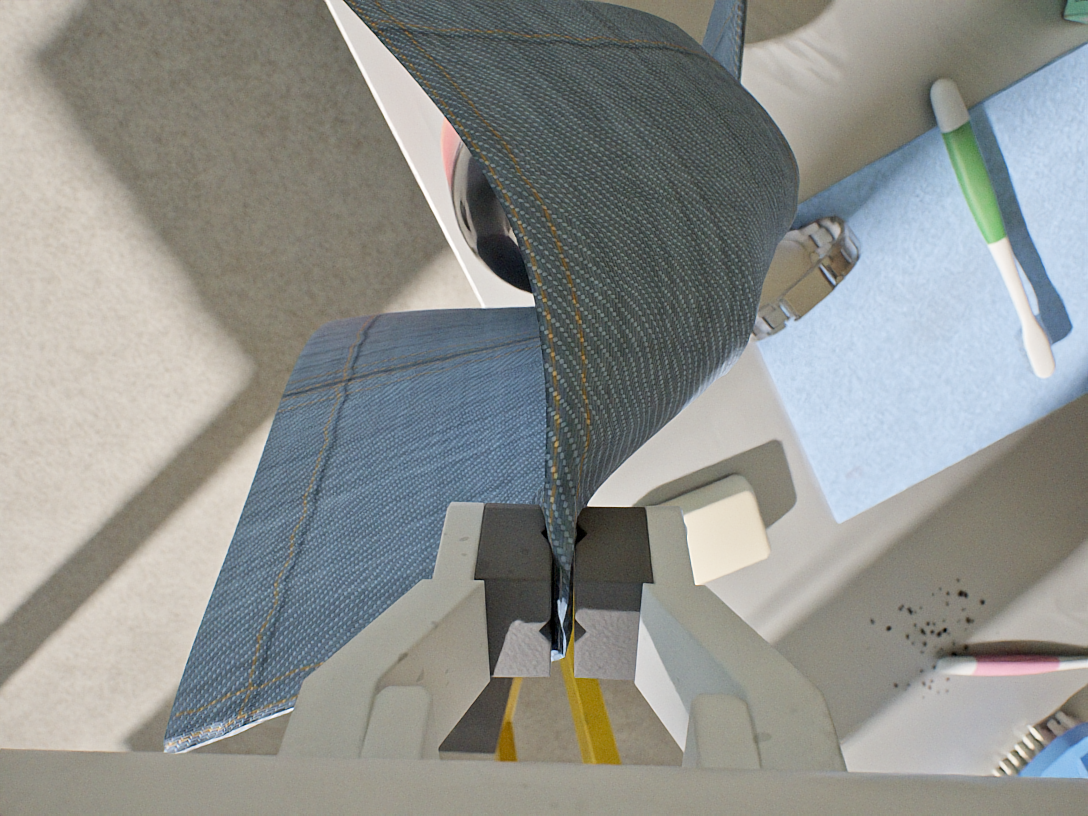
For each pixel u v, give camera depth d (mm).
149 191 1133
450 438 186
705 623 93
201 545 1373
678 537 106
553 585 109
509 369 209
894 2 404
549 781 68
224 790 67
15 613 1376
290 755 78
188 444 1295
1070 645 611
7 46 1039
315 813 65
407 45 138
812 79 413
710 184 154
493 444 176
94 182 1119
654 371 125
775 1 396
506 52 151
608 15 187
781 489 515
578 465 106
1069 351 499
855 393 490
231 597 166
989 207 438
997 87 428
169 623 1427
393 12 147
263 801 66
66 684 1449
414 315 282
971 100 429
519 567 102
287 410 226
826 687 594
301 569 163
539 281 113
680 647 94
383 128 1142
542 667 108
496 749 1321
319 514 179
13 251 1141
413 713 82
